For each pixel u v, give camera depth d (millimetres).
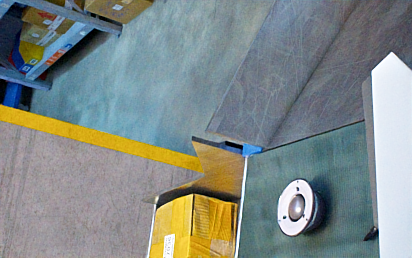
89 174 2576
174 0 3620
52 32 4562
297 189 875
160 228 1421
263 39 1071
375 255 777
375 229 773
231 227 1357
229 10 3055
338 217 846
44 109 5301
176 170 2748
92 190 2570
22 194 2446
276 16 1092
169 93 3388
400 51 915
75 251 2496
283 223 880
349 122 883
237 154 1088
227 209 1367
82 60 4762
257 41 1065
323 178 889
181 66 3345
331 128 911
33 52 4871
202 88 3096
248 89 1040
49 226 2469
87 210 2546
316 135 937
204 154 1111
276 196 968
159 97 3481
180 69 3346
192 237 1309
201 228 1327
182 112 3212
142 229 2633
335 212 853
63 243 2481
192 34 3326
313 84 1069
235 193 1340
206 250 1316
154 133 3426
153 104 3524
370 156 64
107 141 2632
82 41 4873
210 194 1374
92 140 2604
